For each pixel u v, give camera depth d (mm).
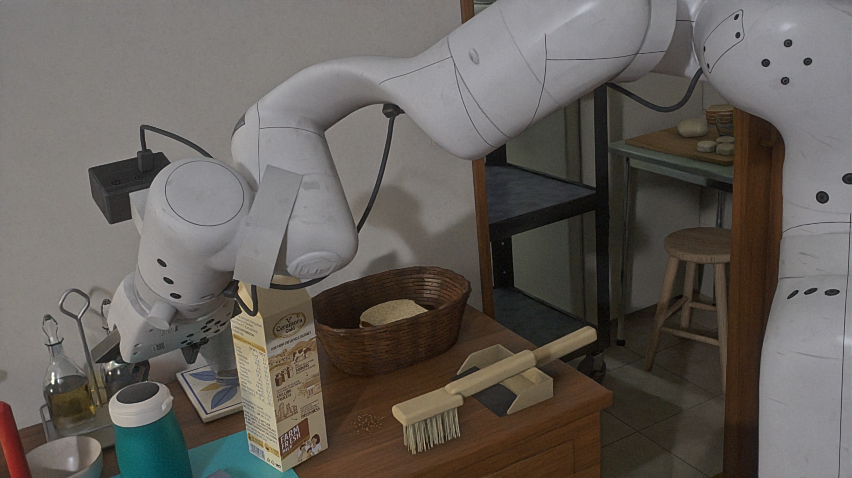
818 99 484
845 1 472
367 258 1437
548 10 524
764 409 525
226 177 600
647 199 3101
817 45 469
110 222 713
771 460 531
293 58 1282
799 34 469
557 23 522
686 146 2645
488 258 1549
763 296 2058
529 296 3051
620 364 2927
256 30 1244
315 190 619
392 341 1226
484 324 1385
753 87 495
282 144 630
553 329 2794
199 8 1196
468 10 1394
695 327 3135
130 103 1184
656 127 3029
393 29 1350
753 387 2134
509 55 536
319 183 624
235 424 1162
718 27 508
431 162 1450
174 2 1177
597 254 2615
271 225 595
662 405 2661
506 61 537
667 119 3046
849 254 525
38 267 1180
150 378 1303
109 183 708
